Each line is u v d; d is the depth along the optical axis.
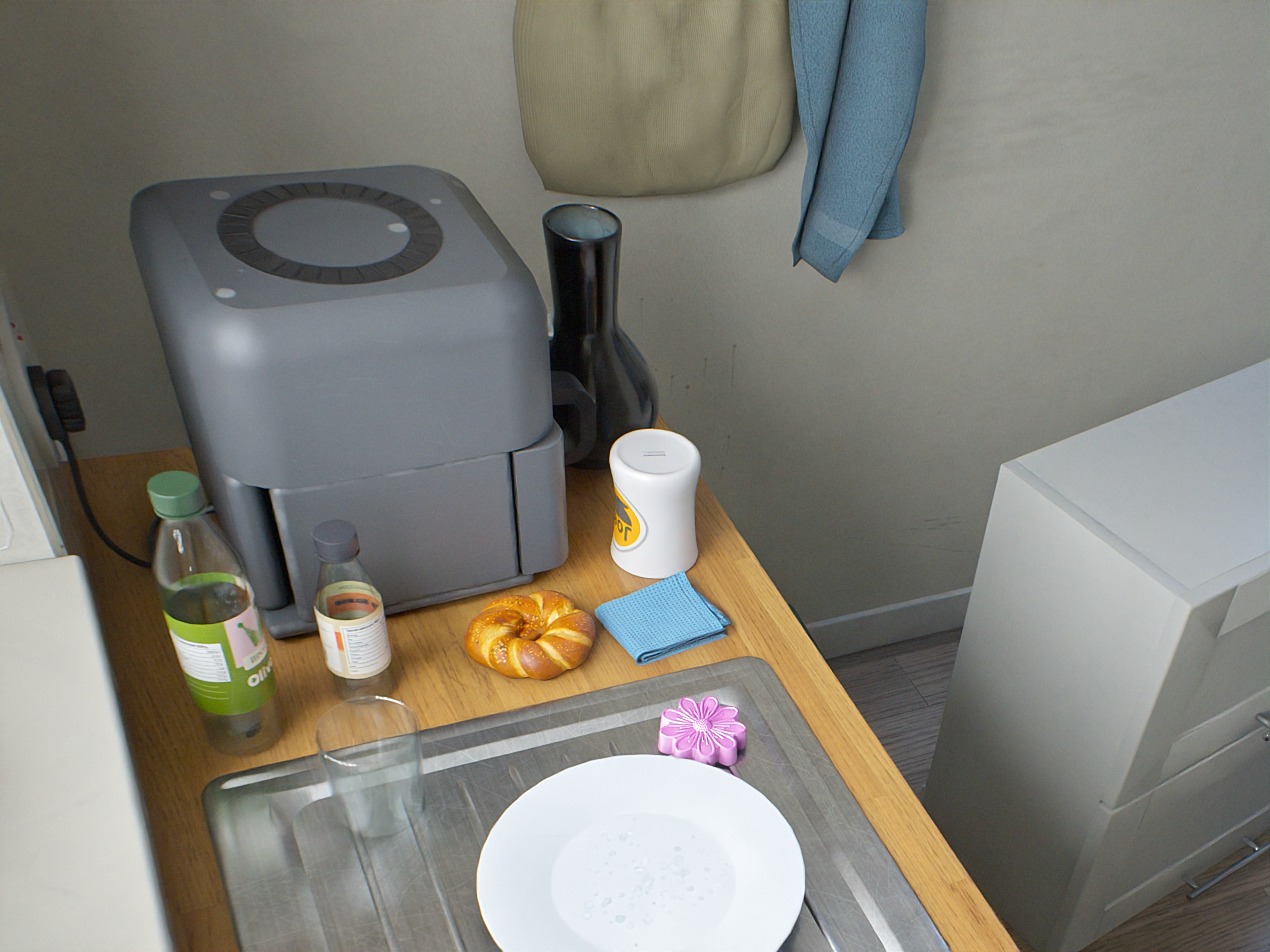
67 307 1.706
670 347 2.088
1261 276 2.541
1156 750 1.937
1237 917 2.380
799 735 1.265
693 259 2.006
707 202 1.956
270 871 1.097
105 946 0.865
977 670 2.103
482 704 1.251
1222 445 1.974
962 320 2.299
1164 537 1.806
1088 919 2.213
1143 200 2.299
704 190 1.888
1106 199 2.262
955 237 2.181
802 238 1.986
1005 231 2.216
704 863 1.146
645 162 1.826
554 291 1.396
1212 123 2.256
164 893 1.062
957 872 1.178
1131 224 2.322
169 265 1.124
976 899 1.160
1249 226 2.444
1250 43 2.186
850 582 2.614
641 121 1.775
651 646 1.312
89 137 1.600
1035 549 1.893
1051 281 2.328
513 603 1.296
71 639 1.039
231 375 1.089
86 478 1.400
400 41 1.660
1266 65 2.228
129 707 1.201
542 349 1.205
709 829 1.171
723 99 1.791
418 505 1.233
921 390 2.364
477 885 1.088
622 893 1.115
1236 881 2.437
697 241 1.989
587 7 1.652
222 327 1.076
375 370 1.129
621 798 1.179
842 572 2.585
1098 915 2.231
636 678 1.297
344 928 1.075
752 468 2.317
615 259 1.375
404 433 1.178
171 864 1.095
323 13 1.611
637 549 1.380
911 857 1.183
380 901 1.092
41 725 0.979
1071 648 1.914
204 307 1.084
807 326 2.171
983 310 2.305
